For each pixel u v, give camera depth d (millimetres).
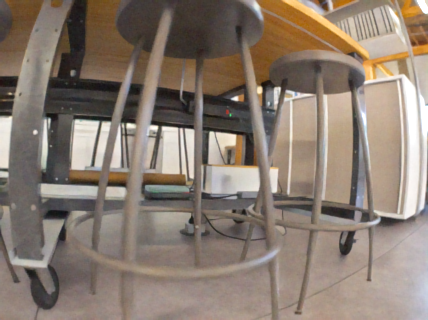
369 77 5447
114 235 1137
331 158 1907
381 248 979
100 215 551
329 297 604
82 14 655
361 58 909
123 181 1247
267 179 476
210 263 909
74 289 559
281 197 1118
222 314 550
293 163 2344
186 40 582
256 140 482
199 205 709
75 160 2964
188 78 1515
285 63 678
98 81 1007
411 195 1305
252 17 443
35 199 393
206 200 939
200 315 541
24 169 381
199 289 688
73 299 506
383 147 1475
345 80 731
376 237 1176
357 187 890
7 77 779
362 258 888
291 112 2348
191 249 1060
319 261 912
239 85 1607
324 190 1951
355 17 1623
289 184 2350
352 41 837
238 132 1560
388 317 422
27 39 777
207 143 2180
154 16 456
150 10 429
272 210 475
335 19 1948
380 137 1499
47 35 382
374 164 1545
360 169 898
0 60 902
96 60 1164
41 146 417
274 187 1303
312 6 5465
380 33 1427
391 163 1409
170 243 1120
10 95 807
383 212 1420
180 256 963
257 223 610
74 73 1252
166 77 1501
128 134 3339
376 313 459
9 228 885
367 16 1502
